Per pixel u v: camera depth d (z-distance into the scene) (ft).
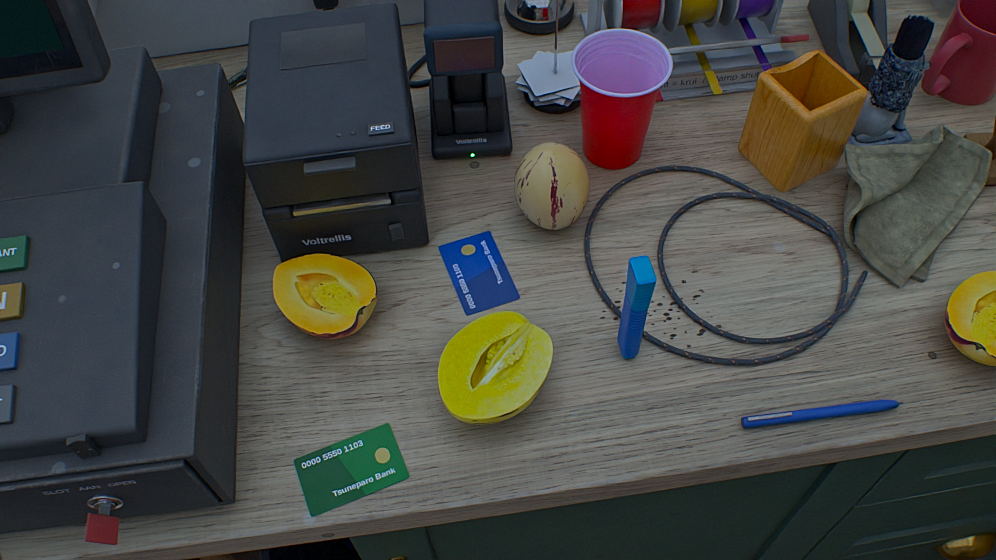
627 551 3.184
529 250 2.652
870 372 2.372
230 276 2.470
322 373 2.425
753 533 3.246
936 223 2.592
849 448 2.275
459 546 2.828
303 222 2.479
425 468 2.252
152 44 3.180
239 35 3.209
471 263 2.627
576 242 2.665
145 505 2.094
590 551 3.108
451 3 2.431
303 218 2.464
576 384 2.381
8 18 1.952
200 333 2.111
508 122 2.899
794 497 2.935
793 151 2.602
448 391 2.210
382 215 2.505
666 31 3.200
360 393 2.385
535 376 2.230
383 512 2.186
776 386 2.357
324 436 2.313
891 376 2.362
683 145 2.888
